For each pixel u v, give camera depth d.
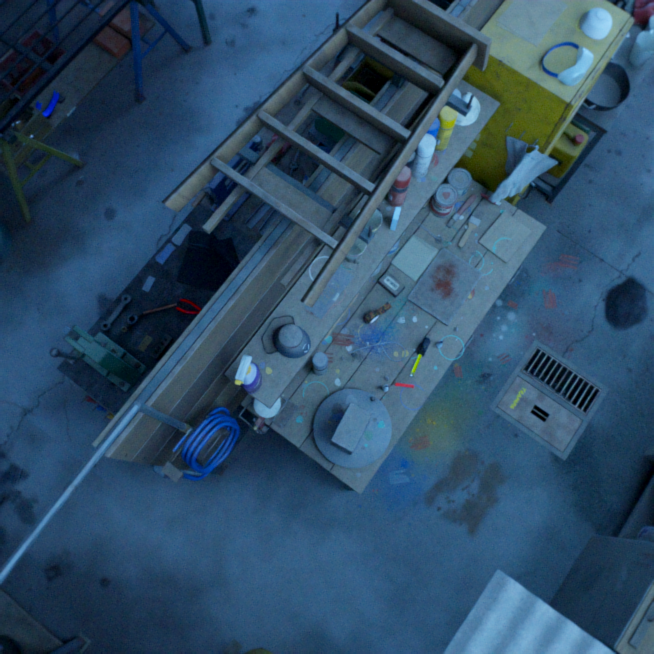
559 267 3.853
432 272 2.901
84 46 3.350
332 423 2.691
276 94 1.775
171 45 4.240
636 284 3.826
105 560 3.429
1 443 3.583
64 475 3.541
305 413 2.751
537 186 3.887
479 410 3.636
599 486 3.532
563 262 3.861
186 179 1.707
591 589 3.044
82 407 3.636
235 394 2.575
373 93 2.242
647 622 2.509
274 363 2.205
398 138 1.787
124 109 4.117
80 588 3.392
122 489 3.523
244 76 4.180
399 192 2.233
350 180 1.734
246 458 3.566
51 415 3.624
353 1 4.331
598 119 3.148
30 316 3.769
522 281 3.830
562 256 3.871
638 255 3.874
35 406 3.636
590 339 3.742
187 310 2.863
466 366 3.700
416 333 2.841
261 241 1.863
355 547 3.450
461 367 3.698
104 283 3.822
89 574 3.411
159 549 3.445
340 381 2.786
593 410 3.638
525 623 1.384
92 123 4.092
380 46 1.800
